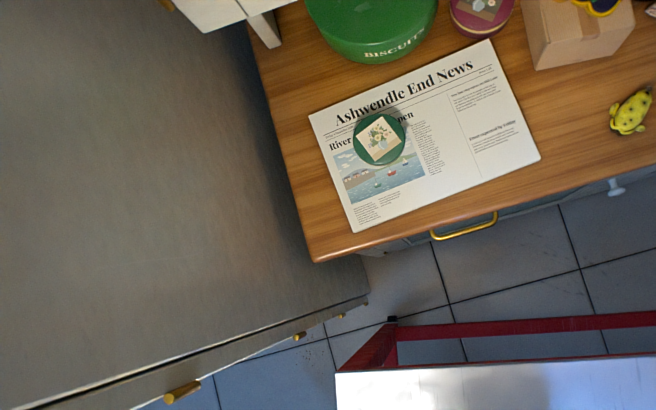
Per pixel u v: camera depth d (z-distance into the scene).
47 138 0.374
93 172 0.416
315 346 1.742
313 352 1.741
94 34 0.482
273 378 1.753
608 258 1.633
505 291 1.669
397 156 0.832
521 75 0.841
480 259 1.688
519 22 0.848
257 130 0.937
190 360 0.482
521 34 0.846
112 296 0.393
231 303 0.600
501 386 0.821
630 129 0.799
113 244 0.413
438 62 0.855
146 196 0.485
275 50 0.904
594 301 1.629
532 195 0.824
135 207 0.461
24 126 0.354
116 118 0.475
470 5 0.815
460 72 0.847
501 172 0.828
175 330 0.465
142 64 0.561
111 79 0.488
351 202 0.857
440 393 0.834
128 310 0.407
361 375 0.853
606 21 0.727
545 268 1.657
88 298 0.366
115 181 0.443
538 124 0.831
